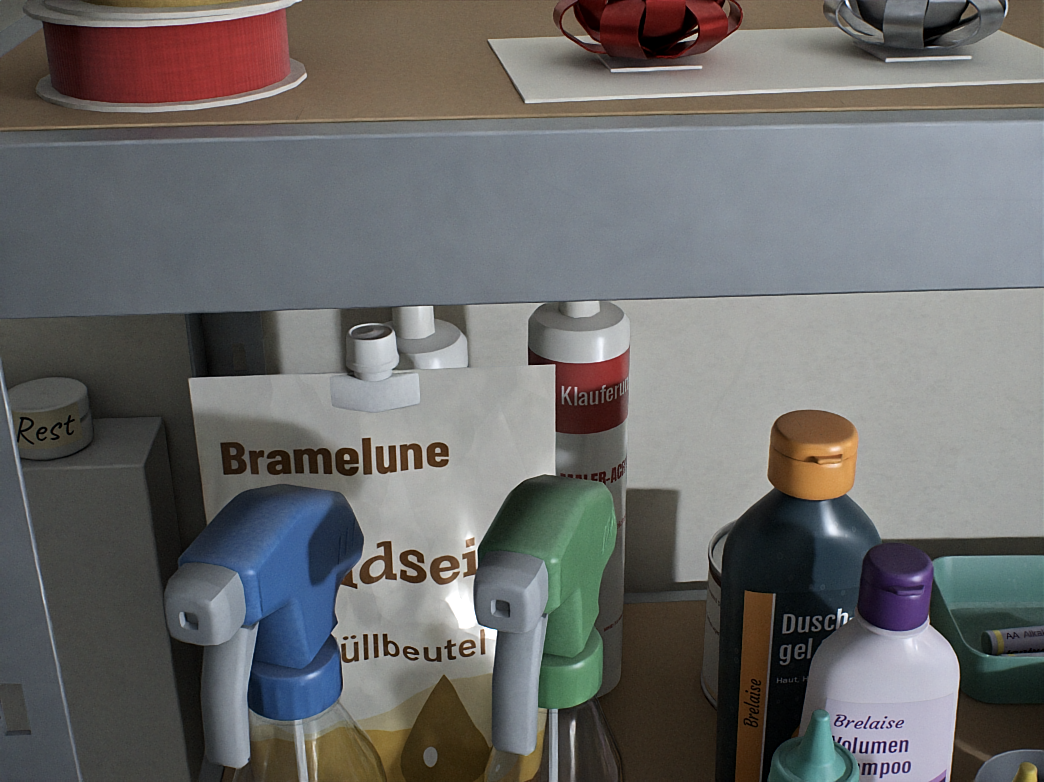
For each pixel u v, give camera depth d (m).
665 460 0.818
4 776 0.367
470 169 0.305
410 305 0.318
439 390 0.564
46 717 0.359
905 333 0.791
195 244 0.309
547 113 0.314
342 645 0.589
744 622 0.597
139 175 0.301
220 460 0.569
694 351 0.788
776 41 0.384
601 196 0.310
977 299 0.785
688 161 0.307
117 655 0.780
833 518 0.579
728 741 0.632
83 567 0.753
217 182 0.303
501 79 0.346
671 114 0.315
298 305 0.316
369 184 0.305
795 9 0.435
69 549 0.748
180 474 0.802
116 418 0.779
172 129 0.306
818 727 0.462
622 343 0.657
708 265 0.318
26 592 0.342
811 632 0.598
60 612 0.765
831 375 0.800
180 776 0.820
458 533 0.583
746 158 0.308
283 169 0.302
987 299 0.785
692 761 0.690
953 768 0.683
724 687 0.623
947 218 0.317
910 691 0.543
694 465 0.821
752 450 0.819
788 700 0.614
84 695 0.790
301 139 0.300
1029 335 0.797
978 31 0.347
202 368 0.735
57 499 0.734
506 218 0.311
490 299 0.319
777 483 0.578
